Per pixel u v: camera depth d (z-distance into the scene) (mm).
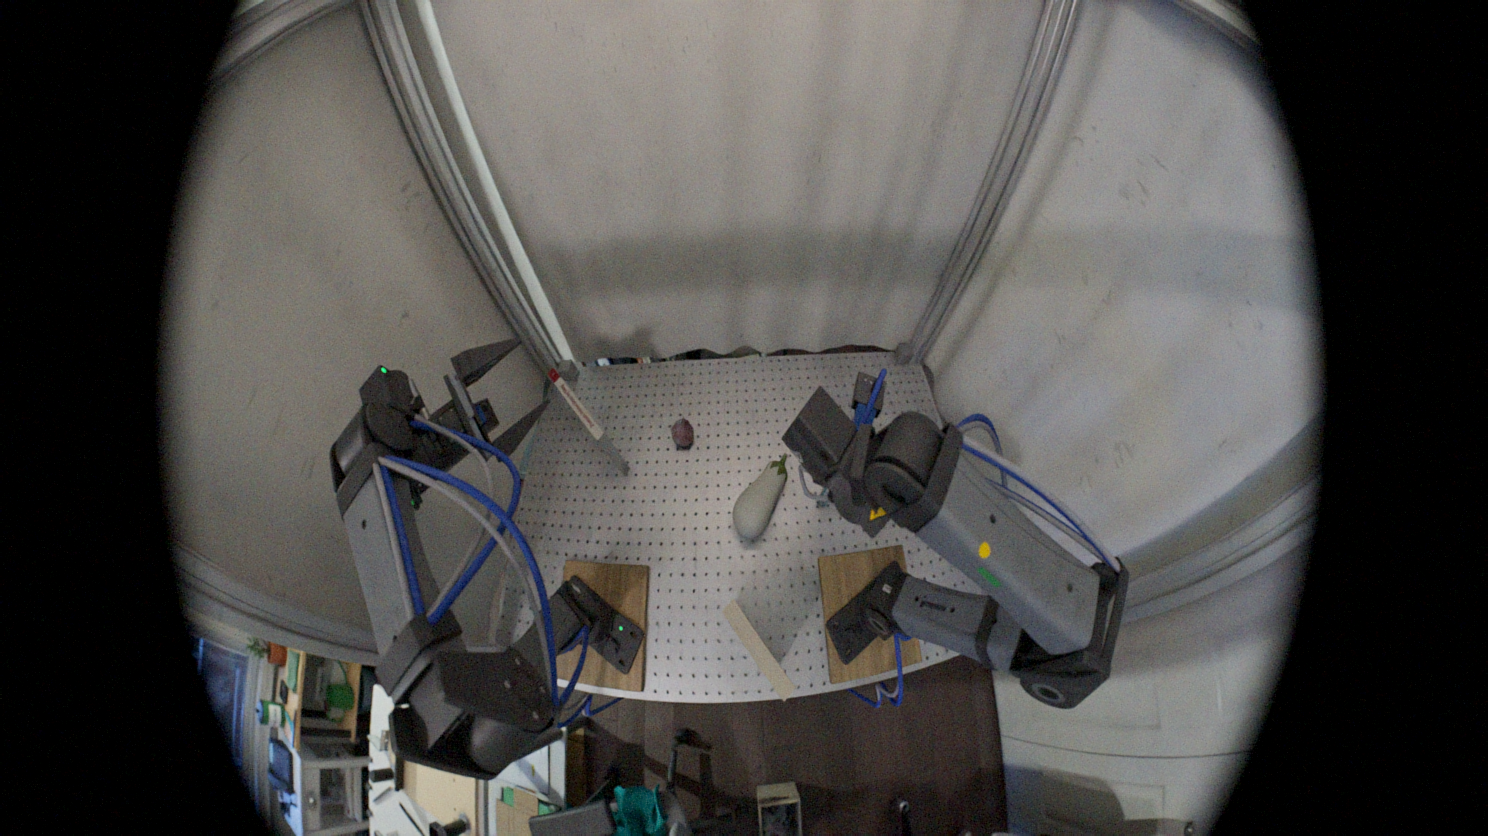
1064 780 456
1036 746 630
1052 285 385
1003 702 864
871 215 550
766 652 351
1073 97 267
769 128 444
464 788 360
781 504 633
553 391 780
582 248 582
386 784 288
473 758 135
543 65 340
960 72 353
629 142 441
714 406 752
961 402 658
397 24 193
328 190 181
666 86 397
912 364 808
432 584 167
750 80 396
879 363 810
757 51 366
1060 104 295
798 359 819
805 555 582
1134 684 339
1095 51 198
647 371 807
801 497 640
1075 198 306
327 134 157
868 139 451
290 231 136
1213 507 105
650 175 487
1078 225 313
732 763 918
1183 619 244
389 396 232
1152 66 119
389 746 341
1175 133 119
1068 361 356
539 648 253
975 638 252
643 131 433
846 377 789
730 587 556
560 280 623
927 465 219
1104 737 375
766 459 683
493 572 521
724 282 659
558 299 657
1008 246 484
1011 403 504
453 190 390
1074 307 345
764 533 605
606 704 494
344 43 138
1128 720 317
